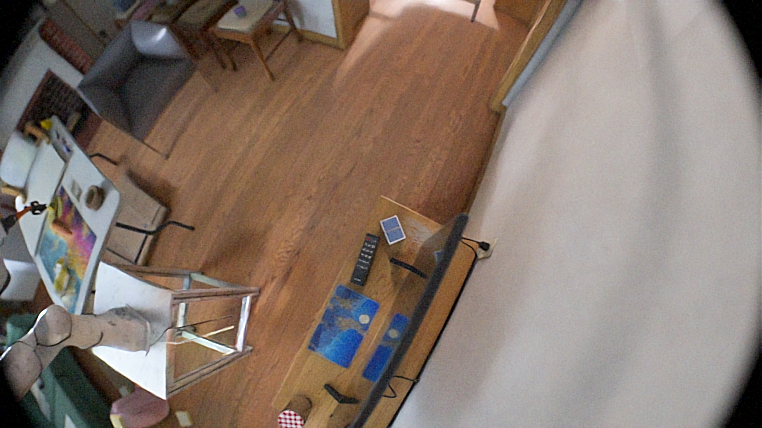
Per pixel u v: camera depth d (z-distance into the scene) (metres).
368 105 1.721
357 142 1.657
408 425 0.681
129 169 1.634
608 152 0.396
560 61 0.839
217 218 1.545
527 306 0.478
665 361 0.145
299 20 1.713
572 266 0.393
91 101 0.967
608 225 0.337
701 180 0.168
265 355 1.363
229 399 1.287
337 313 0.896
